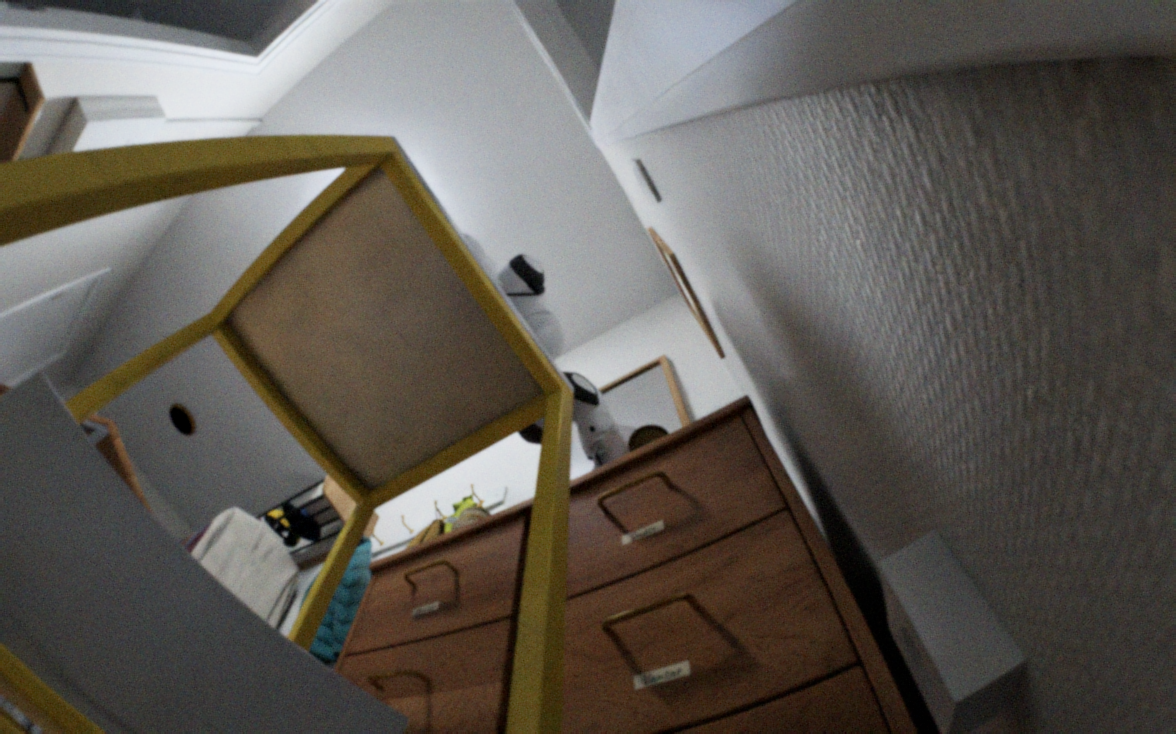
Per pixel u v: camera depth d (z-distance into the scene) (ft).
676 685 1.250
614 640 1.524
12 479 0.322
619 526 2.049
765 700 1.068
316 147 1.144
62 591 0.327
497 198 7.165
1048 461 0.279
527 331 2.071
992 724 0.518
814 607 1.231
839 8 0.218
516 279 3.956
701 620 1.421
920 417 0.548
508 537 2.397
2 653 0.167
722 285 2.010
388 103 6.487
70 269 4.931
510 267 3.984
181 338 1.710
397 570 2.637
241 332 2.056
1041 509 0.304
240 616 0.571
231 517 5.318
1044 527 0.303
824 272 0.689
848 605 1.168
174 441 9.171
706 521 1.802
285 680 0.570
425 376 2.157
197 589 0.528
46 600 0.300
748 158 0.753
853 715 0.883
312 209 1.750
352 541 2.123
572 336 8.108
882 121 0.330
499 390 2.187
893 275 0.462
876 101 0.321
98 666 0.320
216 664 0.483
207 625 0.509
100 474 0.462
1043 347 0.249
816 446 1.550
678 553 1.737
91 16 2.195
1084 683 0.242
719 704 1.122
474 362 2.129
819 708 0.954
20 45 1.548
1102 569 0.218
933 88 0.244
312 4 4.547
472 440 2.204
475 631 1.889
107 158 0.478
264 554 5.486
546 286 7.753
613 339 7.631
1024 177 0.204
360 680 1.889
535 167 6.980
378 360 2.123
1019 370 0.290
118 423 9.022
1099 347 0.189
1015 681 0.403
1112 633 0.203
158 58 3.200
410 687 1.729
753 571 1.479
